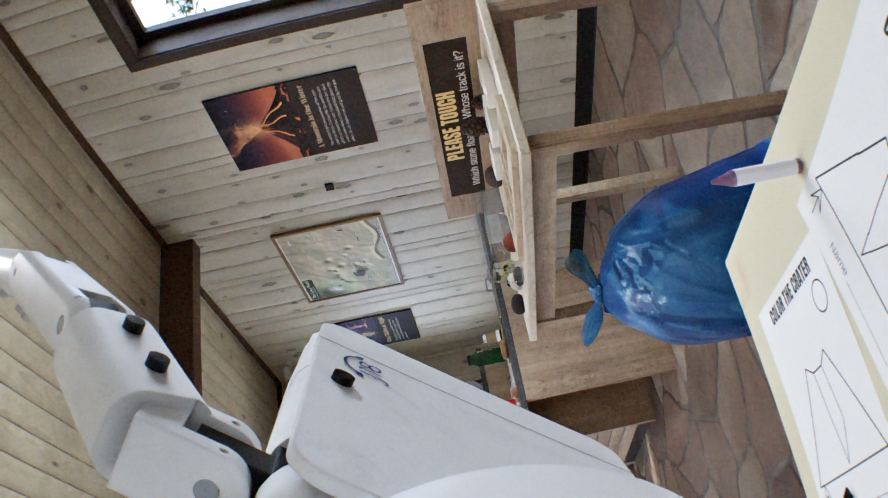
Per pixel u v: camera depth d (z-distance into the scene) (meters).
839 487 0.752
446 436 0.138
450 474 0.121
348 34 3.599
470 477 0.084
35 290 0.155
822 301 0.731
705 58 2.404
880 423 0.645
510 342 3.755
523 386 3.638
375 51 3.724
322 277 5.453
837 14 0.585
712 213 1.828
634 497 0.080
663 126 1.860
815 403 0.788
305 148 4.239
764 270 0.875
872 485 0.674
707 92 2.460
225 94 3.789
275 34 3.495
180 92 3.715
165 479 0.109
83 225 3.768
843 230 0.651
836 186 0.648
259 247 5.019
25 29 3.167
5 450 2.686
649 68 3.057
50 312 0.145
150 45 3.501
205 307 5.438
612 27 3.489
